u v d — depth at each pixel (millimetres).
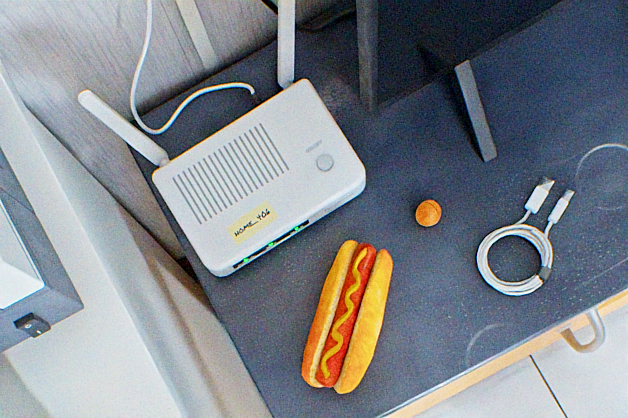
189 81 807
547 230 717
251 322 741
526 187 727
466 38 641
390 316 729
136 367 541
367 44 577
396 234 735
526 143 730
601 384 1244
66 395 544
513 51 738
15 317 499
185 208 720
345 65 752
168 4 687
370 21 547
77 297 535
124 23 682
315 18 759
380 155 742
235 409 903
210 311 1221
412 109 743
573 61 732
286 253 743
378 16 544
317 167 712
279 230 711
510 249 724
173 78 789
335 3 808
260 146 718
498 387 1258
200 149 723
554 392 1250
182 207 720
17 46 647
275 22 786
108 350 544
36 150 560
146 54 734
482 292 723
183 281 1081
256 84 759
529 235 713
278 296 740
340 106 749
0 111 564
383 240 735
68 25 653
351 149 711
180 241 754
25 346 549
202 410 692
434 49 630
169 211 757
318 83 753
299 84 719
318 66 754
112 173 899
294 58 757
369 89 642
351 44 753
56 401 544
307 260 741
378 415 723
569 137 727
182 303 946
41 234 533
